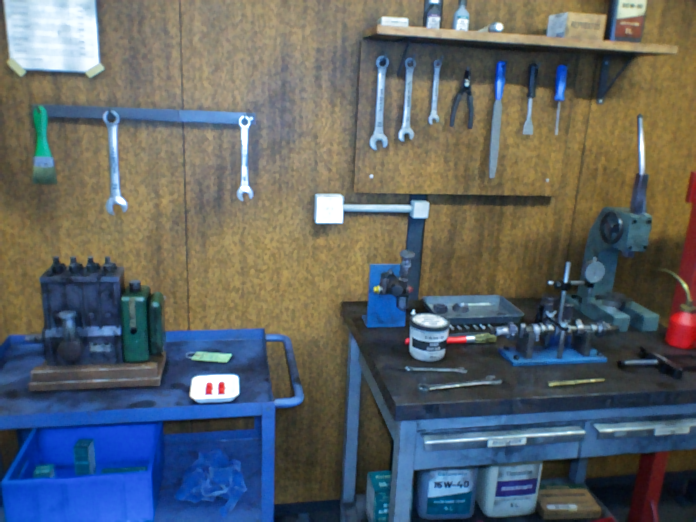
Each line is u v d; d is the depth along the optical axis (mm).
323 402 1979
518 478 1962
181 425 1907
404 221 1857
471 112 1740
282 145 1724
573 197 1942
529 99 1760
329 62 1685
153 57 1597
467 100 1738
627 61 1729
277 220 1782
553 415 1392
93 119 1612
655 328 1767
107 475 1465
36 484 1434
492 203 1895
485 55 1723
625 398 1390
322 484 2067
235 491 1589
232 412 1376
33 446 1633
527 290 2006
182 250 1754
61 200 1653
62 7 1507
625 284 2071
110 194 1602
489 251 1940
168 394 1464
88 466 1626
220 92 1653
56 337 1449
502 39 1577
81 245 1697
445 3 1699
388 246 1870
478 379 1414
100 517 1492
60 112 1568
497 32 1599
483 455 1387
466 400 1314
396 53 1675
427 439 1318
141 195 1689
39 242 1673
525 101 1783
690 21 1850
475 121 1772
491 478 1960
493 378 1418
